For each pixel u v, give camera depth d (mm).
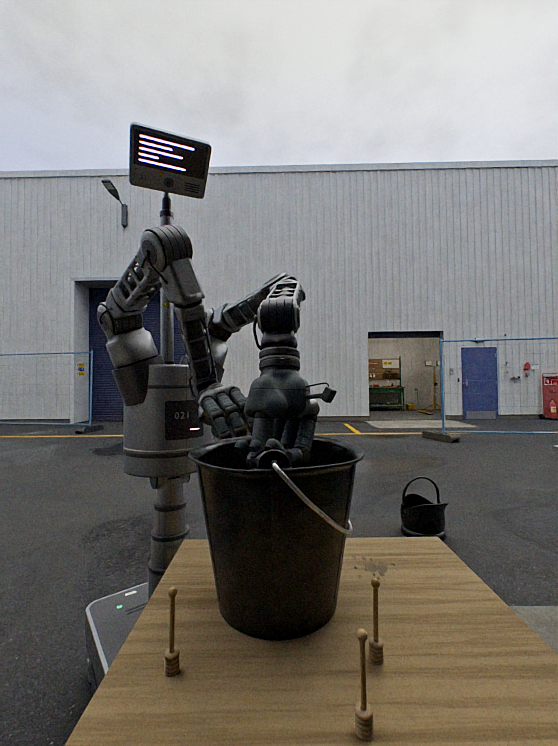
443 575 693
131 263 1004
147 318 11162
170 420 1270
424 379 13547
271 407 621
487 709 413
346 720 401
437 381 13537
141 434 1270
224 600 560
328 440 732
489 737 381
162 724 399
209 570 720
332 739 380
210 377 1079
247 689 443
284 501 498
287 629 524
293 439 688
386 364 13547
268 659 490
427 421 9840
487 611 585
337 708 416
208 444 700
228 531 527
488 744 374
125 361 1252
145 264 960
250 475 495
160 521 1368
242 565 522
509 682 449
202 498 581
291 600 519
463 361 10130
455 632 538
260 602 520
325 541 531
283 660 488
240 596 532
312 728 393
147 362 1268
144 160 1336
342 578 686
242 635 536
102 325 1265
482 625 552
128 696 435
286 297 776
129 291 1082
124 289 1127
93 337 11185
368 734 378
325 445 729
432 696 430
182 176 1415
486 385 10102
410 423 9453
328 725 396
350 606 602
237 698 431
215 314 1458
